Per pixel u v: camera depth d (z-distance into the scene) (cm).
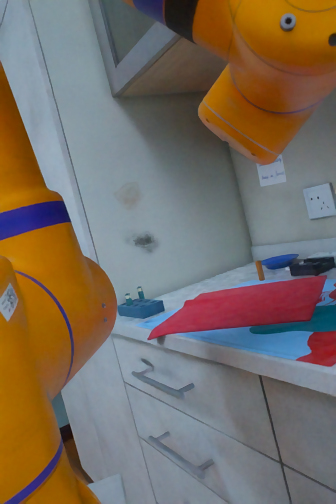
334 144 99.2
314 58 23.2
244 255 130.7
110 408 123.5
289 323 62.9
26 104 118.1
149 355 89.4
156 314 92.7
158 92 116.2
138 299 102.9
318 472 53.5
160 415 92.6
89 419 148.5
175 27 29.1
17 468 29.2
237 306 80.1
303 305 69.1
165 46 87.0
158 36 87.5
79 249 49.6
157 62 94.0
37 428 31.5
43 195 45.7
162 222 116.6
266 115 37.4
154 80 105.5
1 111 45.7
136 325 86.8
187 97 123.6
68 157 104.4
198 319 77.9
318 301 70.4
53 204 46.7
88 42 108.8
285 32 22.9
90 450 159.5
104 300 51.5
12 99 48.5
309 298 72.9
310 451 53.7
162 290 115.2
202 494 84.6
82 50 107.9
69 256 46.6
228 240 127.9
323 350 49.9
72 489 34.4
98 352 119.5
